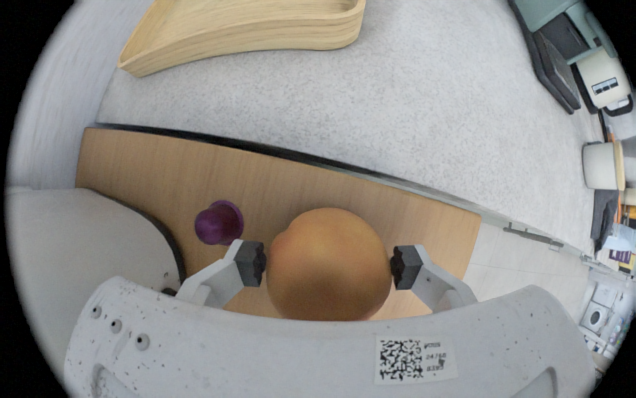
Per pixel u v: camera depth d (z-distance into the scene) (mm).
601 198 136
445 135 153
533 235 292
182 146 133
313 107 151
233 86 150
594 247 163
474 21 143
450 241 137
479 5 140
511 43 144
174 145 133
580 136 150
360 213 136
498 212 157
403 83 150
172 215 136
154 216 136
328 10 140
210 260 138
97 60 95
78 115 107
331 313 78
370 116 152
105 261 60
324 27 114
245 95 150
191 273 138
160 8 116
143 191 135
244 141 158
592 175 129
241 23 104
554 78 114
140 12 117
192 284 62
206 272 70
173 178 134
